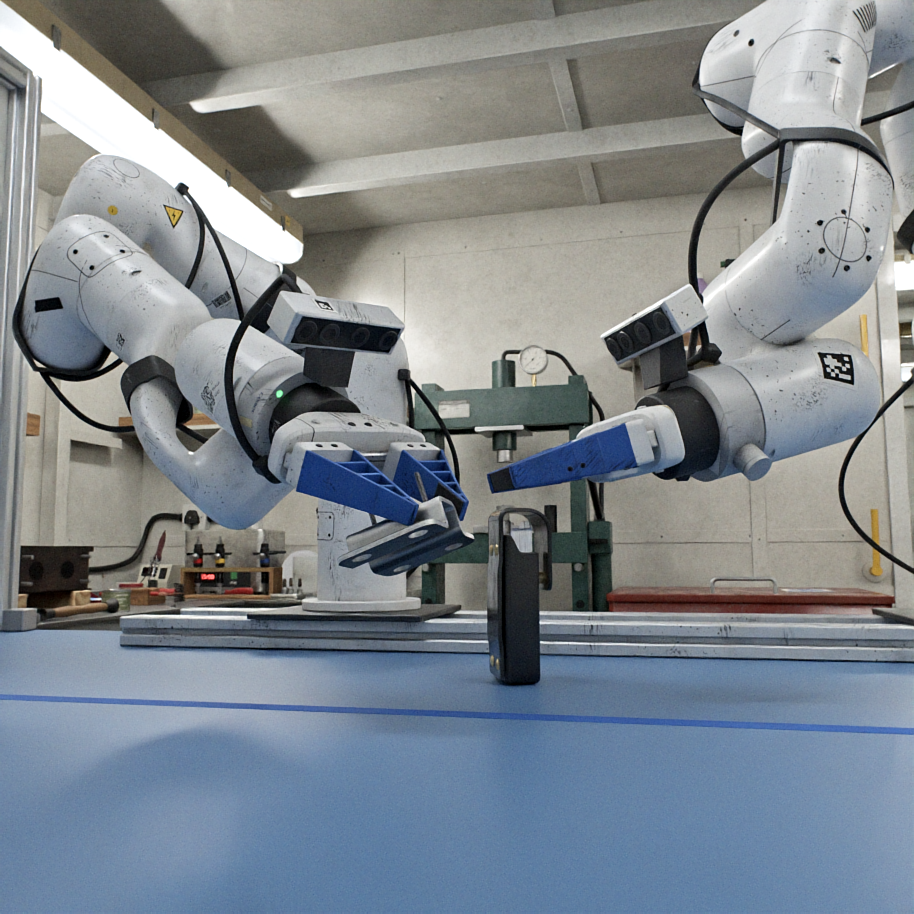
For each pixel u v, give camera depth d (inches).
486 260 111.59
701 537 101.21
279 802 13.21
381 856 10.84
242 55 75.90
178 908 9.28
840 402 22.75
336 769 15.21
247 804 13.11
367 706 21.45
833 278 21.52
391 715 20.24
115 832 11.82
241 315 35.72
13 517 44.38
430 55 73.03
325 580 35.54
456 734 18.09
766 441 22.24
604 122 88.05
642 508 103.38
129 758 16.11
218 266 35.63
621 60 76.95
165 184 35.42
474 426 97.55
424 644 32.90
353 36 73.19
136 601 84.79
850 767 15.18
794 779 14.40
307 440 20.72
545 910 9.18
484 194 105.61
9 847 11.24
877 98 82.36
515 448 98.81
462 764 15.53
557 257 109.23
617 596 81.17
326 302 21.98
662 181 102.14
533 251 110.11
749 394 22.03
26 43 62.04
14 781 14.51
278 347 24.37
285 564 105.81
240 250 36.33
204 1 68.46
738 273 23.73
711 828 11.87
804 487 99.02
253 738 17.80
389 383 36.05
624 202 107.76
